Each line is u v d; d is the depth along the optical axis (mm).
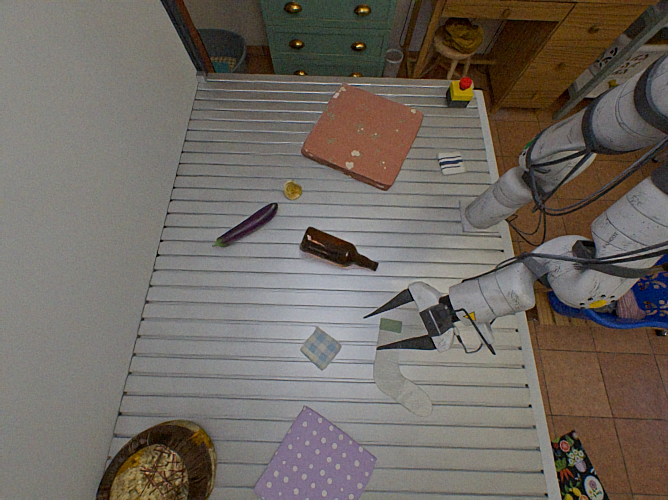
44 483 480
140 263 706
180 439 554
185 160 871
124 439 629
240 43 1964
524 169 557
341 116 879
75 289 528
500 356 692
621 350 1478
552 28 1435
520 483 608
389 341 699
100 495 516
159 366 678
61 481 511
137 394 669
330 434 627
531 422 646
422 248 795
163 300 730
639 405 1394
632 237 280
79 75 523
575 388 1417
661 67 275
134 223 680
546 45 1491
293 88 971
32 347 454
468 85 878
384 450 626
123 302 652
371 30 1552
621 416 1378
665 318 1285
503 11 1343
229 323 713
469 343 702
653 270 890
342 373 677
